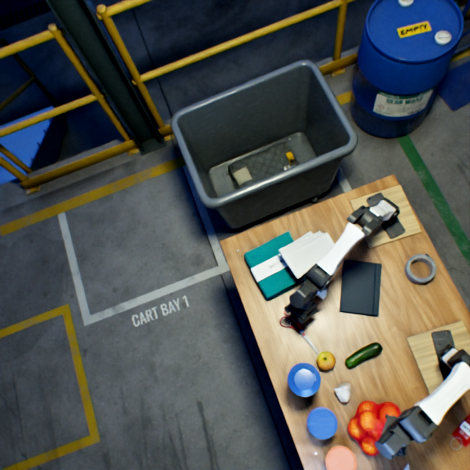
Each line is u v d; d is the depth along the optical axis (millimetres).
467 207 2743
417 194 2806
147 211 2994
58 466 2564
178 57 4785
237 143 2747
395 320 1762
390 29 2347
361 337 1758
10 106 4852
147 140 3151
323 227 1915
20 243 3034
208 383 2606
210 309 2739
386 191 1919
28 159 3466
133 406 2616
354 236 1492
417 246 1842
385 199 1749
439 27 2315
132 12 5057
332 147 2486
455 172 2821
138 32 4957
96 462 2546
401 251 1843
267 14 4820
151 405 2606
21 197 3144
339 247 1514
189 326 2722
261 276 1817
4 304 2911
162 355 2687
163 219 2962
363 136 2974
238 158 2870
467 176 2804
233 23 4838
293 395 1722
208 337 2688
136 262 2891
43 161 3671
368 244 1857
